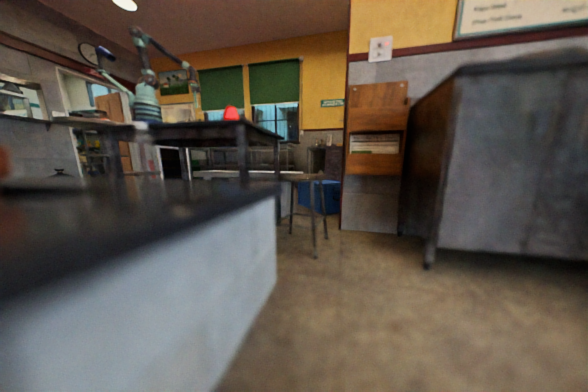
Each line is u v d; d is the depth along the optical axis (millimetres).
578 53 593
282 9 2838
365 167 1239
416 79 1146
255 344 513
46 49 2742
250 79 3758
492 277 827
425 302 674
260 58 3657
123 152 4115
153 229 227
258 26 3189
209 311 385
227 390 408
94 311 197
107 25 3185
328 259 977
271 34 3383
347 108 1263
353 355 485
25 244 150
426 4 1072
